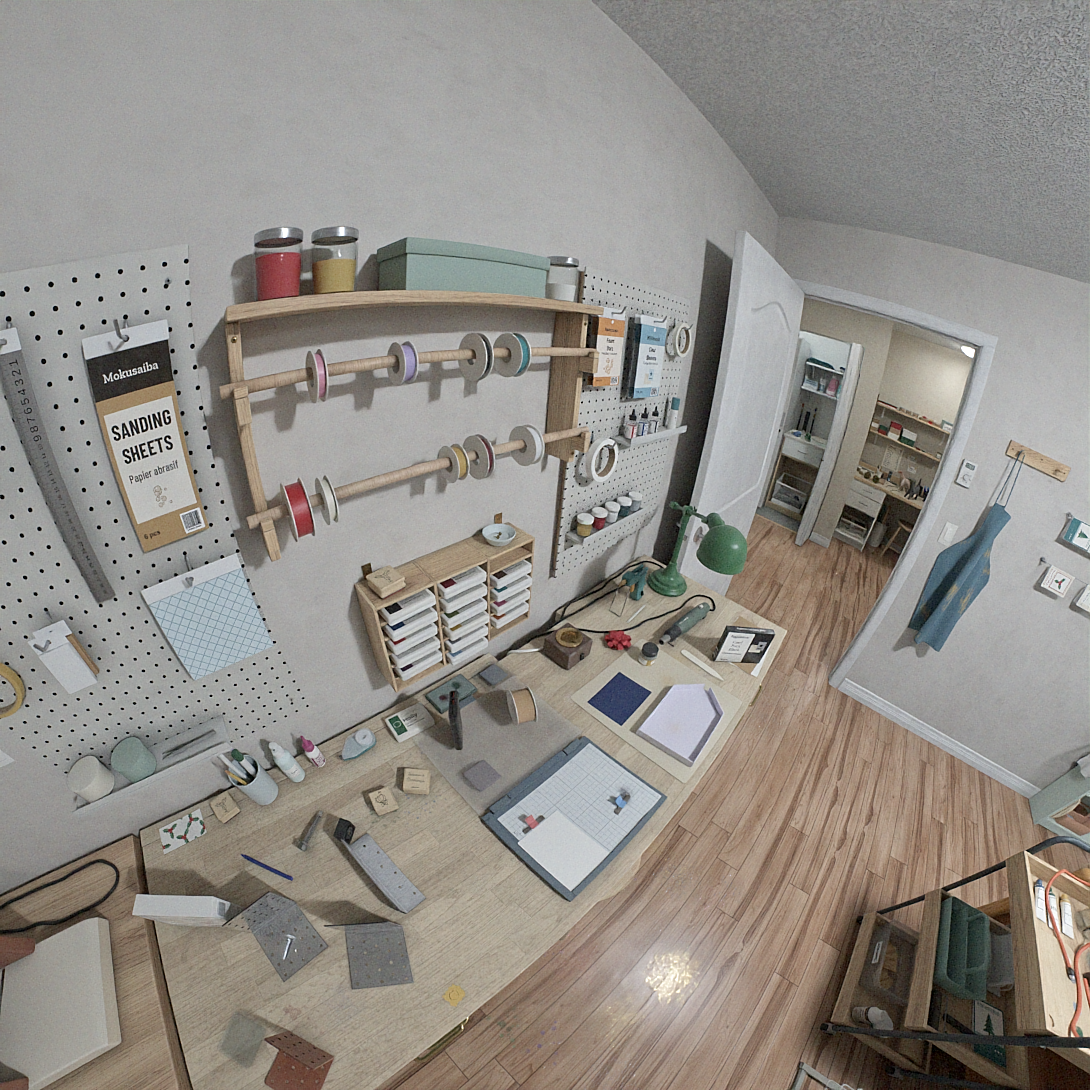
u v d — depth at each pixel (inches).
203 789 19.51
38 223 4.86
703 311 43.64
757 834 46.12
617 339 30.35
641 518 50.69
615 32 15.77
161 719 15.47
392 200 15.58
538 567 40.12
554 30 13.58
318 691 25.86
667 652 40.17
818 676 76.56
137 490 11.64
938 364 98.35
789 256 53.93
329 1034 8.77
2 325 5.11
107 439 9.84
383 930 15.14
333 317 17.02
